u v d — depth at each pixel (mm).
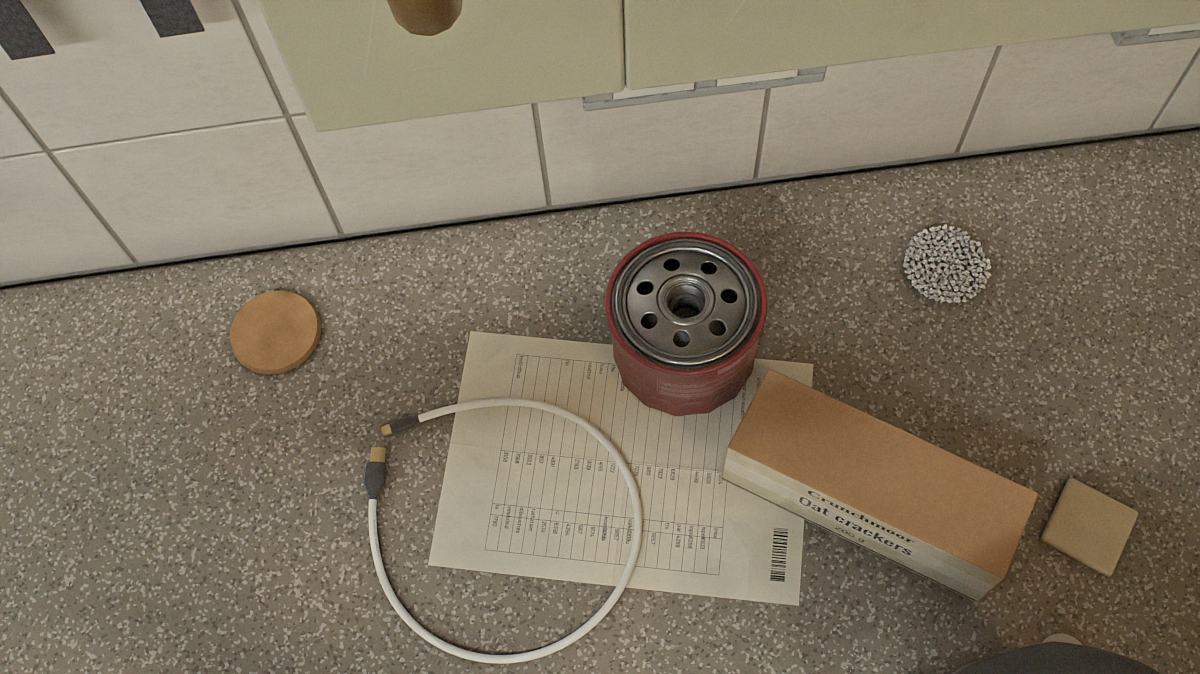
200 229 859
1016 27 270
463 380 845
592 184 877
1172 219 880
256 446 830
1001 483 735
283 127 765
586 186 878
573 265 880
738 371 783
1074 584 772
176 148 769
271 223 865
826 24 260
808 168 897
